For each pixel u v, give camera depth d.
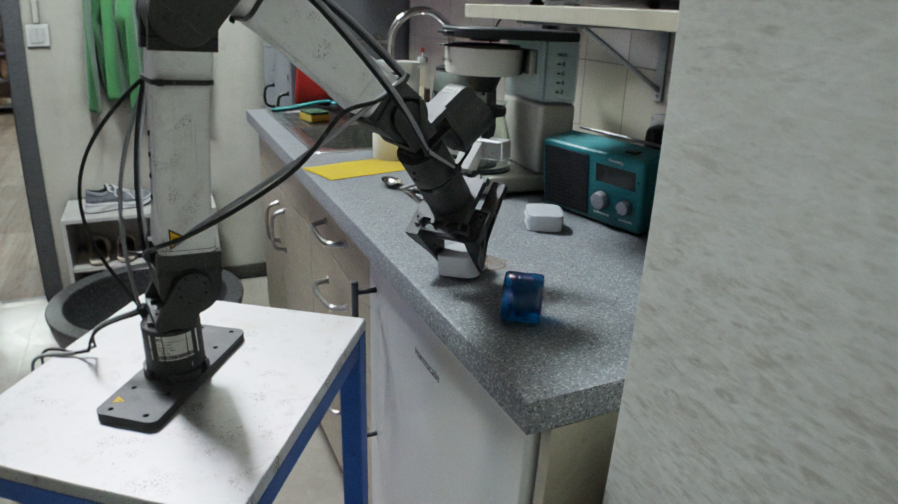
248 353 0.738
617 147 1.104
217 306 0.848
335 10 0.612
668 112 0.476
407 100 0.702
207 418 0.616
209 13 0.550
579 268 0.936
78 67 2.492
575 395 0.630
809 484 0.390
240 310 0.841
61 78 2.478
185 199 0.611
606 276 0.911
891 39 0.314
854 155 0.343
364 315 1.244
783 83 0.381
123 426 0.594
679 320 0.490
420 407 0.968
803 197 0.378
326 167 1.446
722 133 0.431
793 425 0.399
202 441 0.582
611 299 0.837
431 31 2.194
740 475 0.445
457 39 2.019
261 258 3.094
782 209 0.393
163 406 0.613
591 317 0.785
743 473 0.442
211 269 0.637
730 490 0.455
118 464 0.543
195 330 0.658
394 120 0.691
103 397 0.636
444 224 0.815
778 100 0.386
